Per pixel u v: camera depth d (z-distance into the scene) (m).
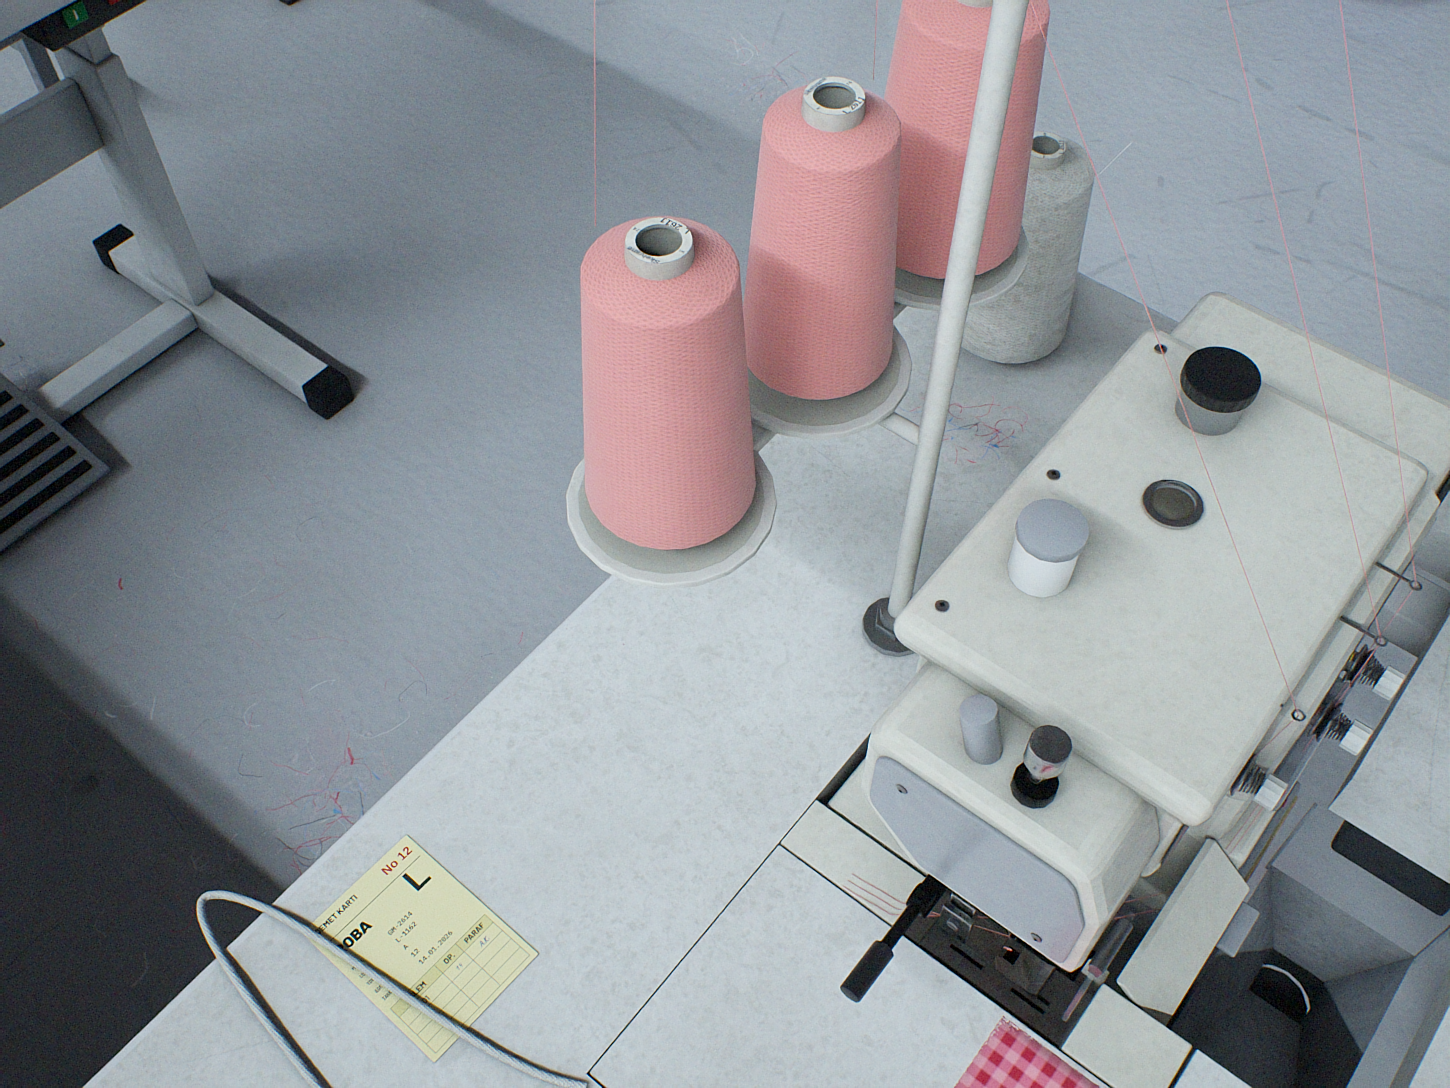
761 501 0.689
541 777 0.812
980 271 0.763
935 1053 0.721
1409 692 0.846
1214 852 0.782
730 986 0.741
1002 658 0.635
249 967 0.746
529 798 0.804
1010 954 0.826
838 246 0.637
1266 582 0.660
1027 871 0.617
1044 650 0.638
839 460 0.950
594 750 0.822
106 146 1.854
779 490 0.935
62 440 1.878
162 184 1.879
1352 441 0.710
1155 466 0.701
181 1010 0.733
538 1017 0.731
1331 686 0.685
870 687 0.847
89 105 1.800
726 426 0.610
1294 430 0.715
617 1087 0.711
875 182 0.617
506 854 0.784
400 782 0.810
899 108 0.704
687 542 0.654
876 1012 0.733
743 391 0.611
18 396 1.901
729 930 0.759
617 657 0.859
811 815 0.798
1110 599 0.654
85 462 1.864
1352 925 0.901
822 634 0.869
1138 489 0.692
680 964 0.748
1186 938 0.763
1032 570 0.640
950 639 0.641
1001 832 0.614
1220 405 0.690
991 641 0.640
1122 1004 0.736
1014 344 0.972
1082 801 0.609
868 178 0.613
